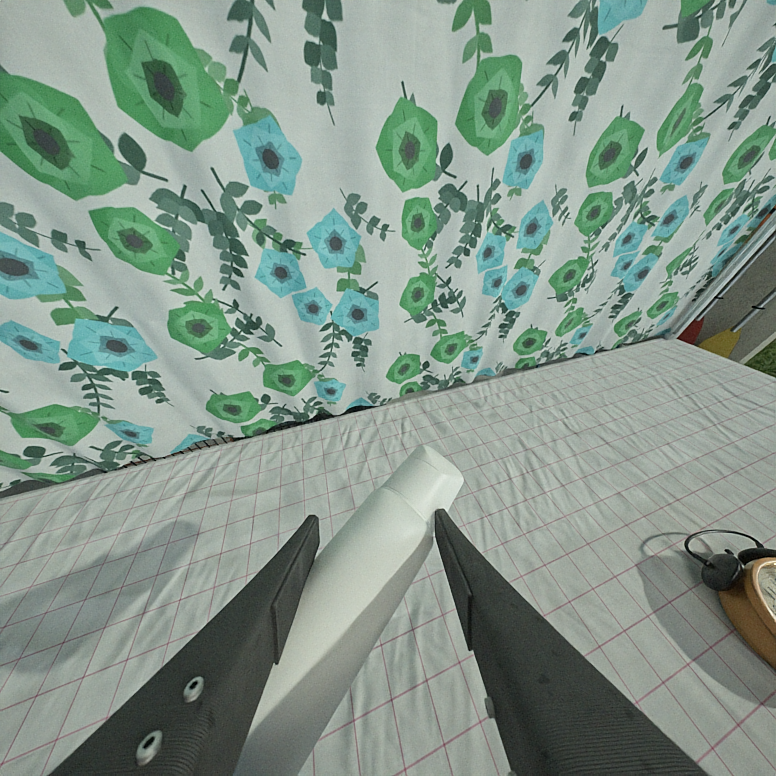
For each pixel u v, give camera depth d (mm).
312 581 81
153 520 363
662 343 739
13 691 240
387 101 251
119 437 414
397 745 214
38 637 269
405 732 219
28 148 205
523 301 497
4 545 340
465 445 460
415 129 279
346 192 293
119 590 300
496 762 207
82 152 211
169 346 338
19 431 352
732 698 231
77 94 197
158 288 286
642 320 693
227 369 383
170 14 186
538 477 407
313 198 285
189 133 225
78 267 268
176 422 431
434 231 364
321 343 403
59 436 362
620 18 273
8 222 233
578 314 592
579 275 494
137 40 192
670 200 446
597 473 411
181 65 201
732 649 255
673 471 412
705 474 407
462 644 260
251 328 368
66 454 399
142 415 391
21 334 279
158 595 296
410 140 281
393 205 312
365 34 219
